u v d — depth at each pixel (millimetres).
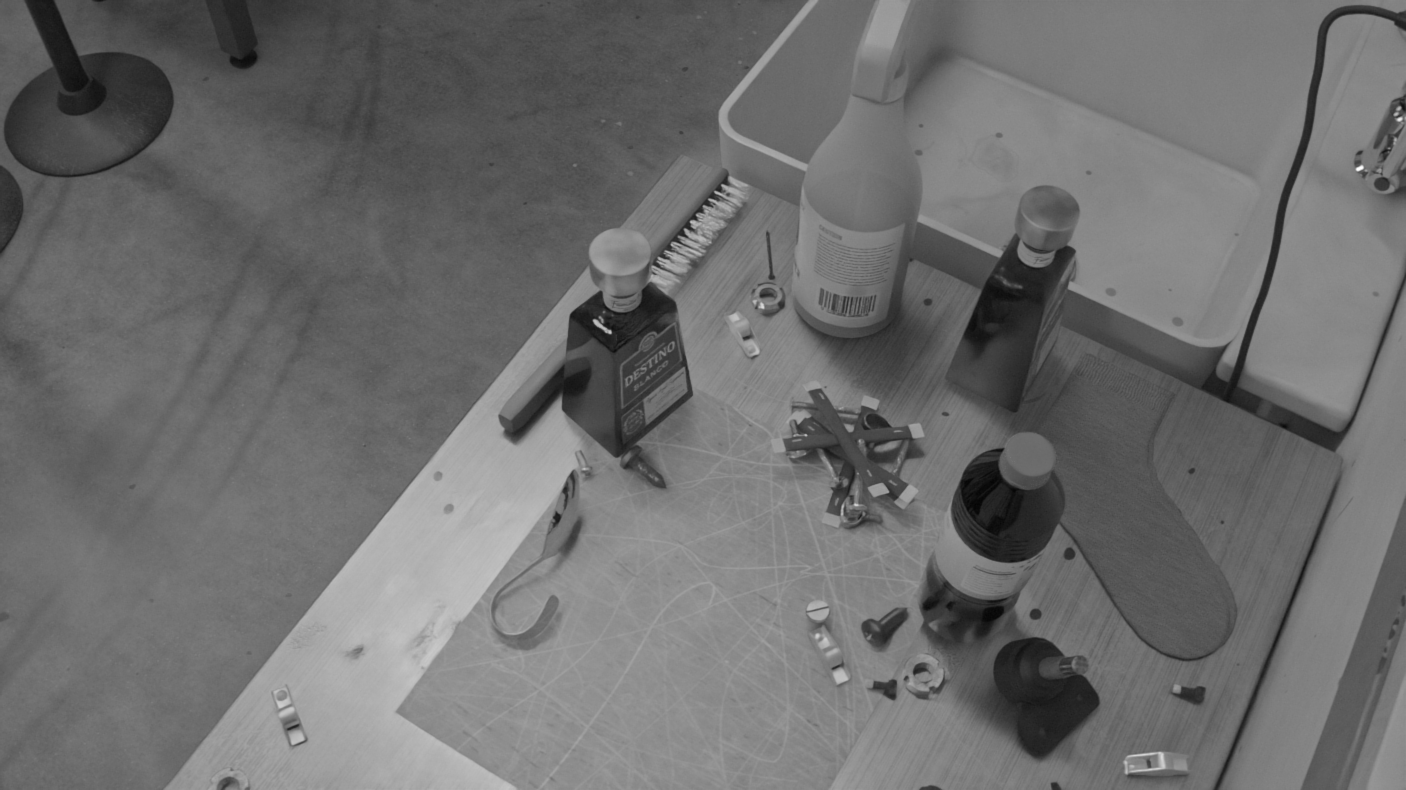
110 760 1817
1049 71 1717
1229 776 902
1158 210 1639
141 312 2226
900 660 949
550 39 2581
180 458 2077
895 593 977
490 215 2344
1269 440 1050
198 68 2535
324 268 2279
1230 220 1632
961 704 932
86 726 1842
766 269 1135
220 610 1941
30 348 2185
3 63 2545
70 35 2586
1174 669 947
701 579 981
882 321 1089
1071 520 1006
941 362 1086
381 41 2575
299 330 2209
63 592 1951
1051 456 802
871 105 929
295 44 2571
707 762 908
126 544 1996
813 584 980
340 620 961
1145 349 1186
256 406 2130
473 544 995
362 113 2473
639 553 992
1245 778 847
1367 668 647
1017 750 915
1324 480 1030
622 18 2614
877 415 1045
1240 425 1057
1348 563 861
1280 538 1003
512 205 2356
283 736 914
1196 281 1581
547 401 1063
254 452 2084
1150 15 1588
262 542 2001
